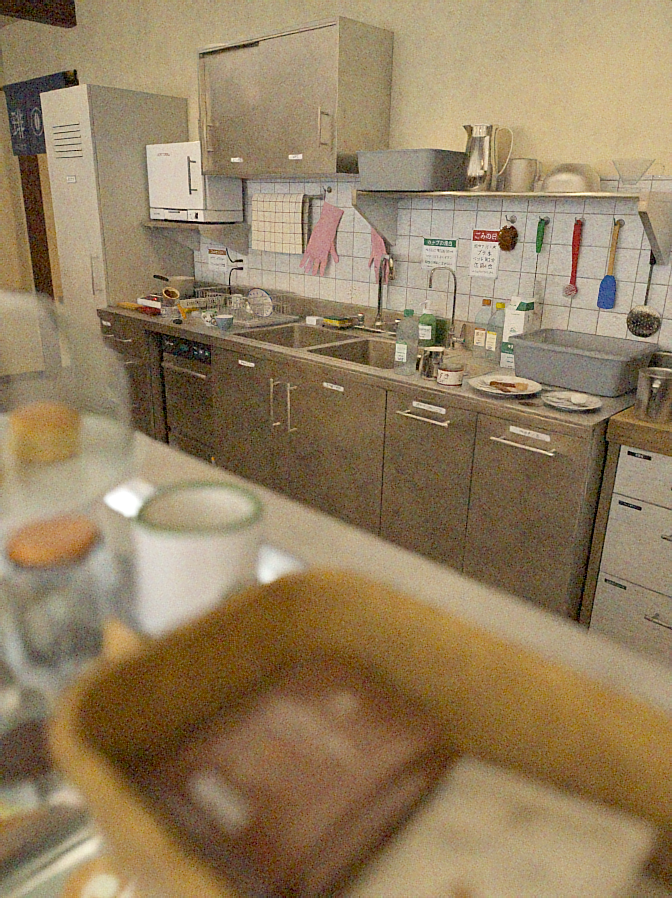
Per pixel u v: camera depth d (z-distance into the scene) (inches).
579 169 77.40
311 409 94.98
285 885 11.03
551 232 88.64
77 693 11.98
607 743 12.42
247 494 18.32
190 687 14.24
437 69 94.84
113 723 12.84
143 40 138.81
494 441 73.29
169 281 130.32
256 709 13.59
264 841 10.98
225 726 13.20
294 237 116.77
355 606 16.12
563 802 12.10
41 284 201.84
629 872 10.48
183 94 134.03
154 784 12.19
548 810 11.96
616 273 84.13
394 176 91.06
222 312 122.80
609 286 84.09
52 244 204.36
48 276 202.76
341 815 11.59
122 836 10.19
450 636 14.44
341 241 114.02
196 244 140.45
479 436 76.49
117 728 12.93
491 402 73.90
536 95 86.18
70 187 131.20
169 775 12.36
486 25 88.55
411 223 103.45
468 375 91.72
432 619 14.63
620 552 72.59
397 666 15.49
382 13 98.83
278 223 118.76
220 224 123.79
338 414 91.46
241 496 18.50
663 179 78.05
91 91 119.88
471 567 81.68
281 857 10.77
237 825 11.23
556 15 82.28
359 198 97.83
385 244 107.79
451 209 98.10
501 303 89.71
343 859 11.56
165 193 127.75
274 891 10.35
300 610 16.31
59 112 127.53
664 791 11.83
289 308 119.47
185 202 124.14
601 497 72.88
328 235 114.20
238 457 109.87
